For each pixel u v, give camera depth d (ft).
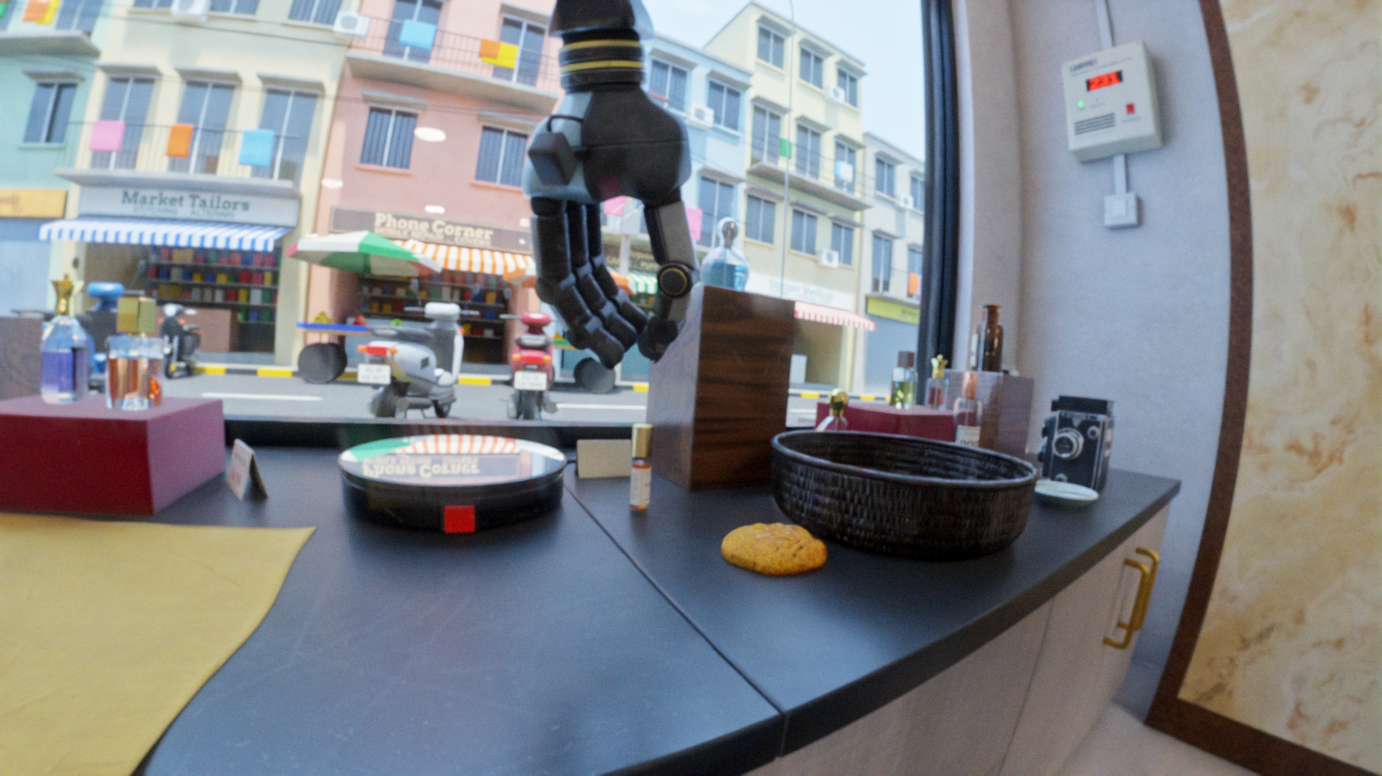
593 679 0.654
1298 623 1.698
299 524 1.016
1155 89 3.057
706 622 0.857
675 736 0.551
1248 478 2.077
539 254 1.031
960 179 3.987
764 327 1.881
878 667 0.724
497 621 0.775
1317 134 1.609
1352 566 1.488
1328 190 1.611
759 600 0.959
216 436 1.217
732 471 1.867
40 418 0.663
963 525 1.126
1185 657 2.249
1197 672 2.164
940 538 1.132
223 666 0.484
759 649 0.775
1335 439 1.647
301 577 0.778
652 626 0.827
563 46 0.832
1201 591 2.240
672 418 1.907
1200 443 2.979
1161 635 3.063
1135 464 3.448
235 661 0.502
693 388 1.763
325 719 0.459
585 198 0.947
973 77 3.827
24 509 0.637
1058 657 1.418
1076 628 1.490
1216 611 2.140
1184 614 2.309
